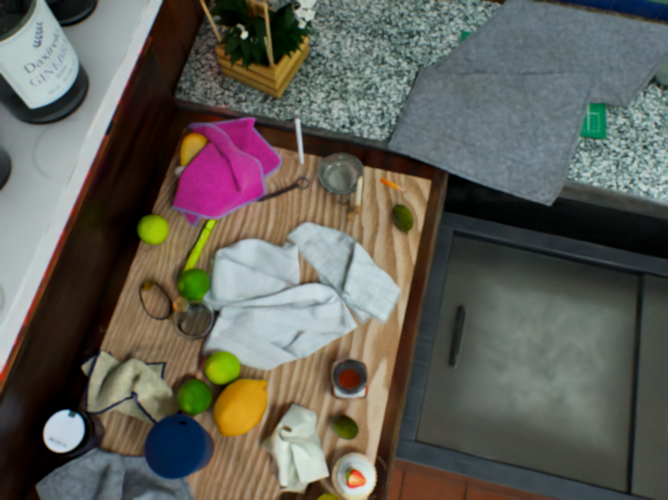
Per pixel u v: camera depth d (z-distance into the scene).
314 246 1.119
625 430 1.231
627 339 1.298
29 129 0.641
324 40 1.285
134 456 0.977
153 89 1.097
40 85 0.588
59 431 0.924
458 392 1.256
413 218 1.115
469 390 1.258
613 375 1.271
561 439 1.224
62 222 0.624
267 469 0.983
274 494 0.969
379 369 1.041
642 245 1.527
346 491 0.924
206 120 1.218
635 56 1.267
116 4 0.701
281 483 0.930
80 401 1.019
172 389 1.027
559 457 1.212
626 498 1.164
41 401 0.947
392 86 1.244
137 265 1.107
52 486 0.941
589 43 1.277
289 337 1.055
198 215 1.091
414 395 1.231
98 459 0.947
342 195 1.159
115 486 0.930
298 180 1.170
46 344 0.924
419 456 1.189
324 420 1.010
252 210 1.147
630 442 1.223
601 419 1.238
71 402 1.020
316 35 1.289
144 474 0.970
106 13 0.696
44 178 0.620
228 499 0.966
